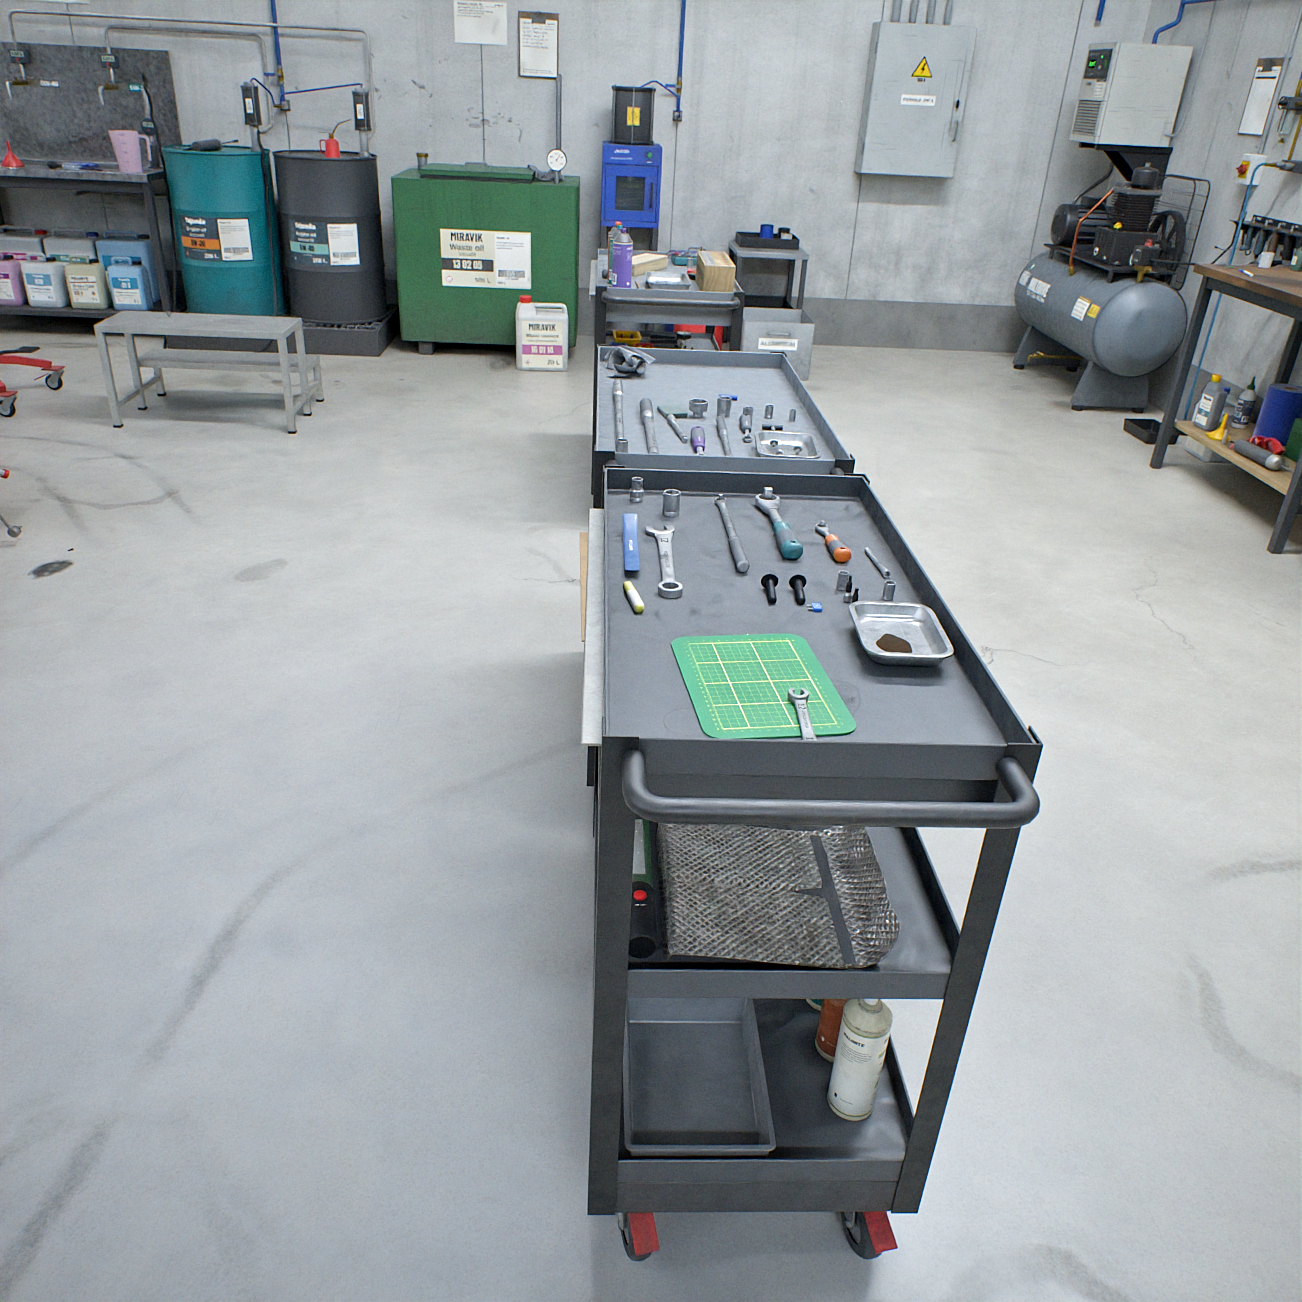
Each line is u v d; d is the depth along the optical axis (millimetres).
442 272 6019
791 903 1398
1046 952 2115
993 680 1222
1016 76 6290
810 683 1269
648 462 1970
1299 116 4803
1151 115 5747
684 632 1377
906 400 5854
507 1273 1500
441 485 4314
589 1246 1540
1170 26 5774
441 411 5243
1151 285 5399
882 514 1706
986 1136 1734
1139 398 5808
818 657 1334
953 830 2451
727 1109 1518
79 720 2682
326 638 3124
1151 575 3837
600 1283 1493
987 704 1237
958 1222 1600
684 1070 1574
